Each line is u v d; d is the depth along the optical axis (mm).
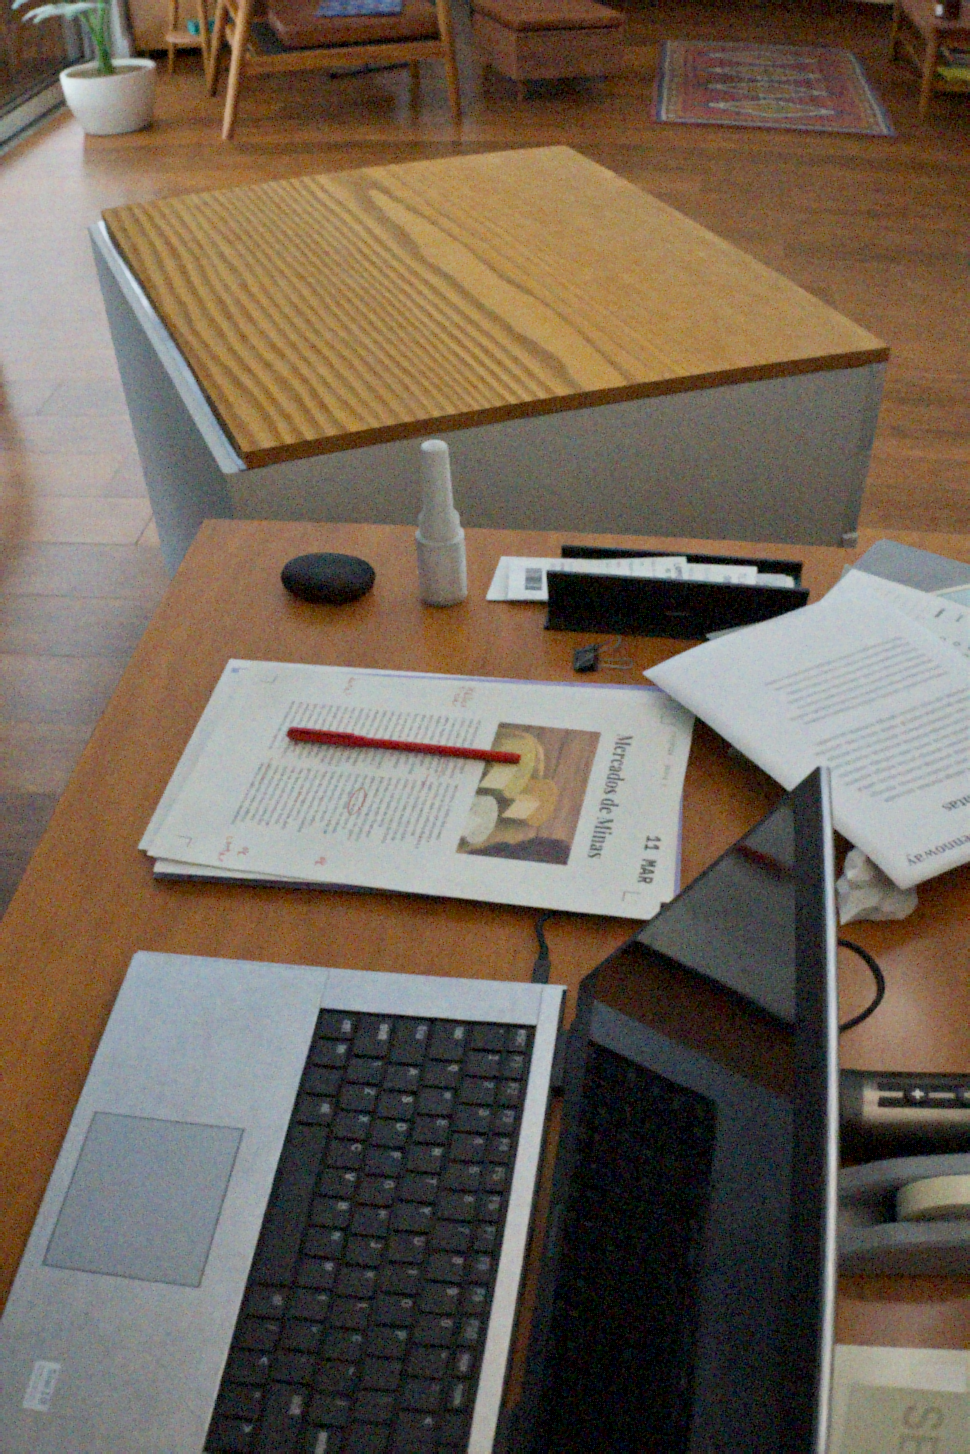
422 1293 654
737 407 1341
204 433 1274
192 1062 763
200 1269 664
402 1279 660
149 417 1692
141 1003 795
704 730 980
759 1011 570
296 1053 767
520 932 849
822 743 905
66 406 2805
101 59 4155
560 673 1030
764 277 1468
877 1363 625
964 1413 598
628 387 1282
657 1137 603
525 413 1269
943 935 834
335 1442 591
